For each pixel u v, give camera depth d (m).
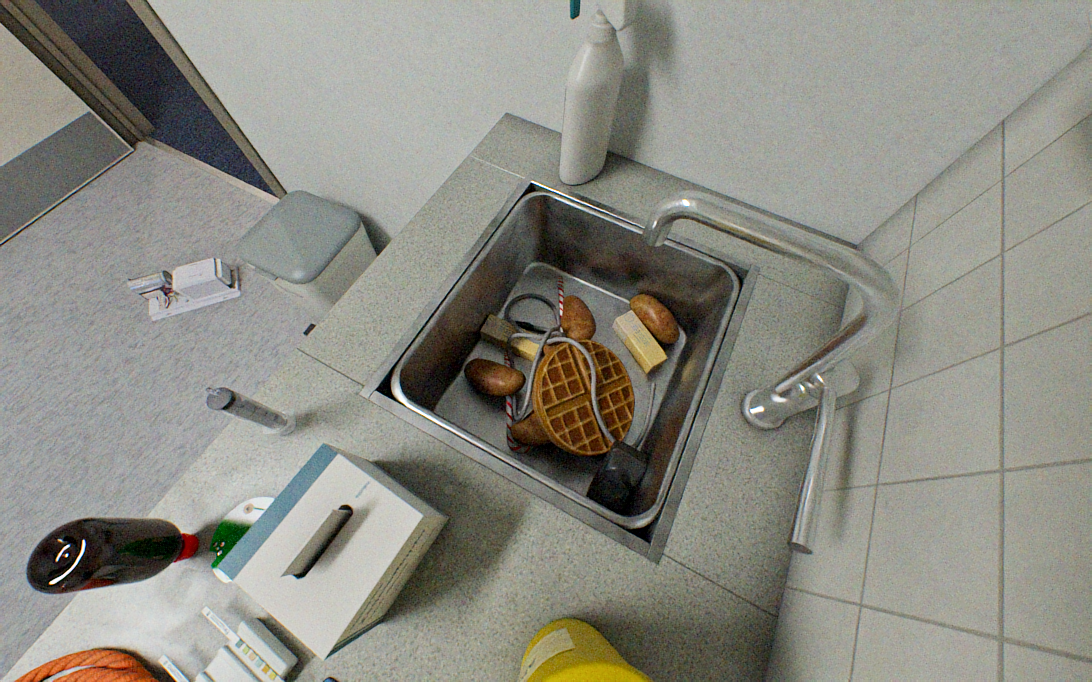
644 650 0.368
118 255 1.611
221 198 1.758
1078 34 0.344
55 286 1.540
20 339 1.440
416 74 0.726
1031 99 0.382
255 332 1.480
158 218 1.699
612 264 0.676
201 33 0.931
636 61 0.530
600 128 0.545
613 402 0.601
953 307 0.353
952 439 0.295
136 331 1.468
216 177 1.811
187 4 0.871
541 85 0.625
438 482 0.427
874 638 0.280
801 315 0.532
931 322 0.371
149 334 1.464
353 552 0.300
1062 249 0.282
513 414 0.642
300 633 0.278
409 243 0.564
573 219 0.631
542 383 0.548
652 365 0.651
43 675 0.340
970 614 0.232
